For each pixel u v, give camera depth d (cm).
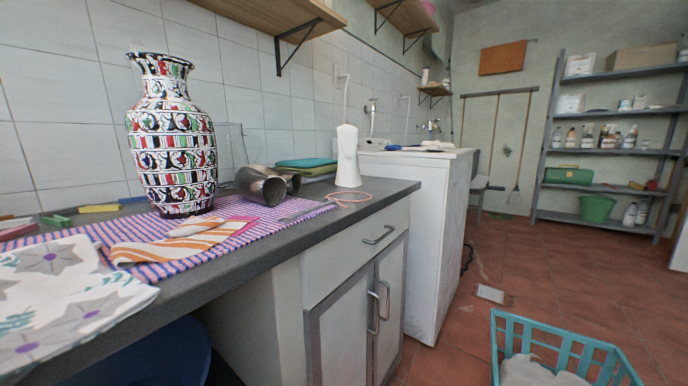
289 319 43.0
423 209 97.3
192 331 55.6
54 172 52.5
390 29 168.3
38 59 48.9
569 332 83.2
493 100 290.7
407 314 112.0
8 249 32.8
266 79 92.6
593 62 219.8
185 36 69.2
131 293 22.4
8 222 42.2
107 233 38.2
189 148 41.9
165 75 40.8
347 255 53.0
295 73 103.9
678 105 192.0
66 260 25.9
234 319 52.0
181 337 56.8
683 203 196.1
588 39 234.2
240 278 29.3
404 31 179.6
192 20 70.1
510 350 93.0
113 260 27.9
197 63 72.6
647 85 217.7
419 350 109.1
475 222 272.6
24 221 43.3
